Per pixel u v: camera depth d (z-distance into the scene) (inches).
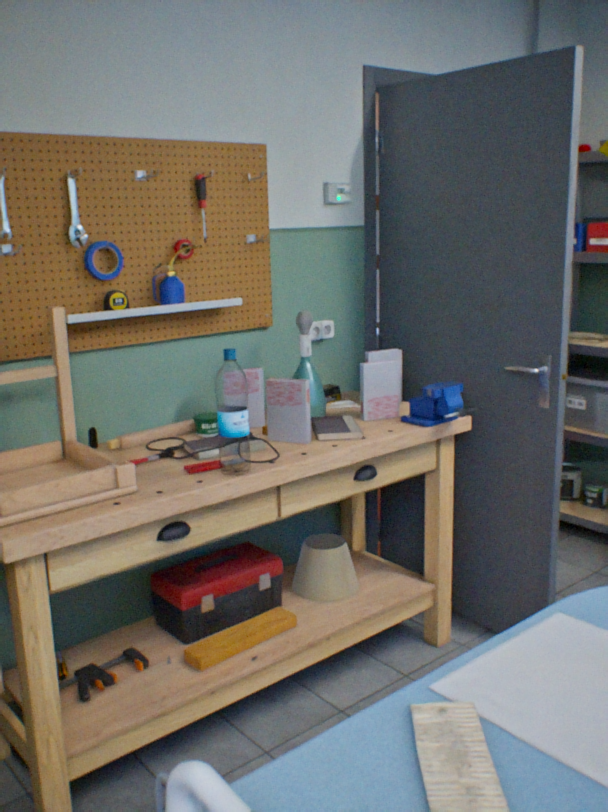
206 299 103.65
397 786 36.58
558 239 97.58
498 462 110.76
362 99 116.33
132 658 93.37
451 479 109.05
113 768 90.13
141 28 92.96
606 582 132.04
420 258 116.19
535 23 135.60
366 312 123.23
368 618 103.53
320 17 109.13
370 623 104.43
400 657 111.23
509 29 134.64
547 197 97.84
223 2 99.26
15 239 86.72
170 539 80.31
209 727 96.97
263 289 109.28
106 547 76.85
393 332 123.28
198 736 95.33
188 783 30.60
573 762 37.73
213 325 104.99
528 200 100.01
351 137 116.16
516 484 108.86
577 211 152.74
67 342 86.44
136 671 91.88
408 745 39.39
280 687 104.86
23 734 82.04
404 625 119.90
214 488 81.26
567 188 95.48
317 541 113.81
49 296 90.18
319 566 107.69
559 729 40.18
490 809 34.34
